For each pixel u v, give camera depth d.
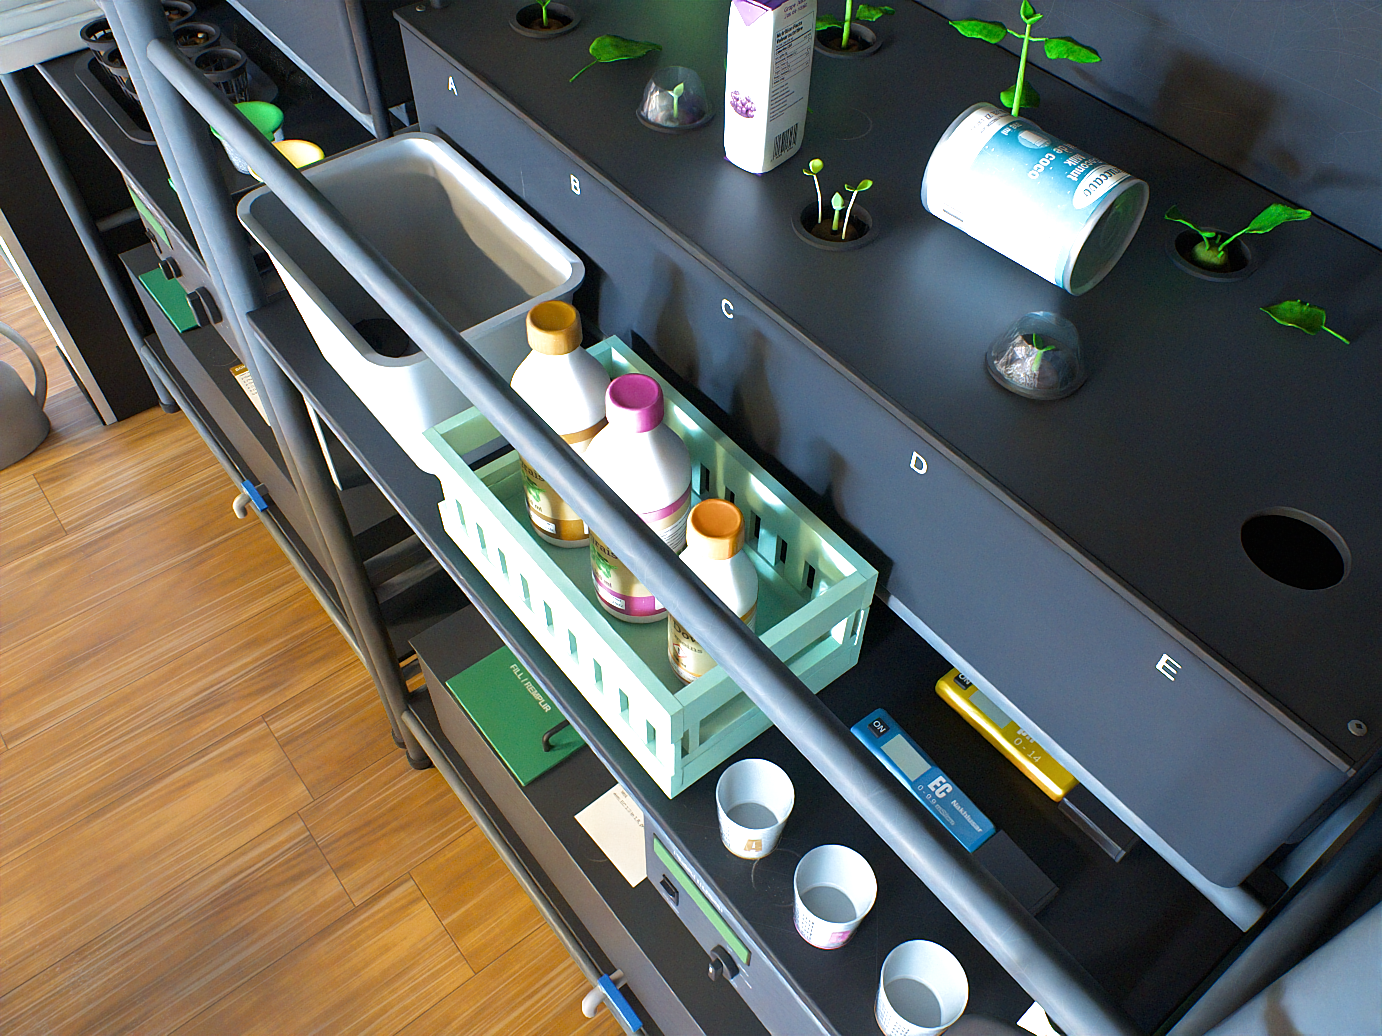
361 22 0.910
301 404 1.125
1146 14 0.772
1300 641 0.530
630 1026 1.261
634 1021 1.264
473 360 0.608
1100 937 0.669
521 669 1.355
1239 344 0.662
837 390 0.662
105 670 1.818
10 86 1.658
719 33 0.886
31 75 1.698
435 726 1.554
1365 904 0.683
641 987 1.264
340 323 0.783
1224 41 0.738
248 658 1.835
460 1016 1.489
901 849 0.444
